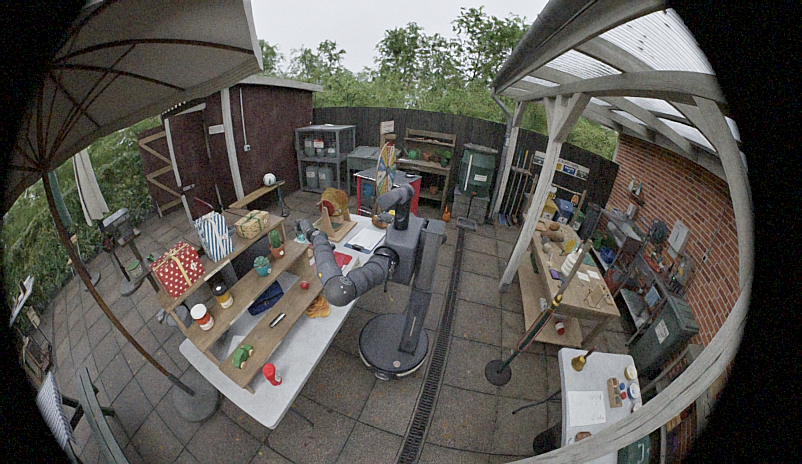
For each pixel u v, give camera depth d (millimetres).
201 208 1549
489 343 1835
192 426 975
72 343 830
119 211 2785
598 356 863
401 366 1434
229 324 809
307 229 948
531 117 9773
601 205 3087
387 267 905
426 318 2103
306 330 1128
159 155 3126
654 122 763
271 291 1225
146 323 1626
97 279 1831
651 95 293
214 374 825
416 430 1234
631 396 527
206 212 1513
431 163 3784
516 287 2444
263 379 864
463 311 2170
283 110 3558
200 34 419
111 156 7316
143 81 660
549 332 1576
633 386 582
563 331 1489
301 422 1240
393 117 3946
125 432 579
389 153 2211
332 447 1109
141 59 432
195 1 197
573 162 3018
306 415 1291
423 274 1119
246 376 755
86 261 2138
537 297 1940
